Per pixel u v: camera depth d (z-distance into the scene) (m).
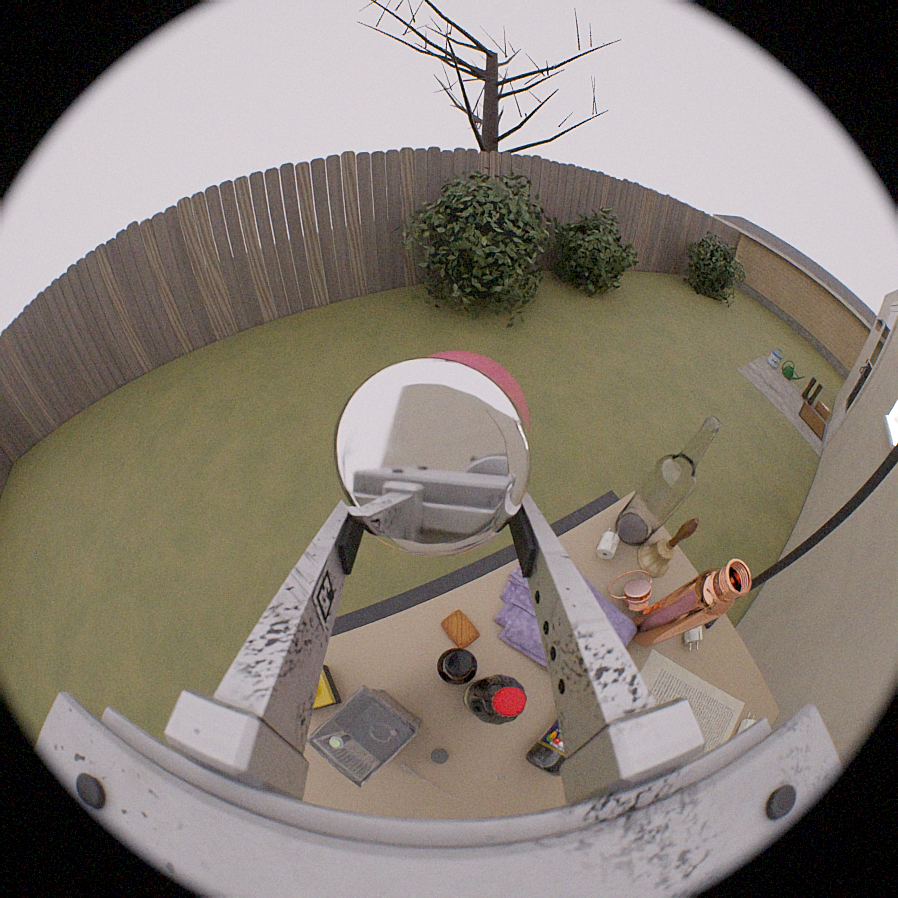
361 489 0.083
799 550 0.273
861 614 0.259
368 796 0.293
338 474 0.084
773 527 1.481
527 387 2.297
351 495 0.084
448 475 0.080
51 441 1.906
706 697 0.356
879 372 0.946
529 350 2.625
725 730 0.294
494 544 1.528
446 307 3.122
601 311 3.285
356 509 0.085
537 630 0.472
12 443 1.510
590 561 0.570
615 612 0.468
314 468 1.803
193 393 2.288
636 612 0.496
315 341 2.714
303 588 0.064
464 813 0.278
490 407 0.075
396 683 0.431
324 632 0.068
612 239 3.002
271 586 1.338
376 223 2.817
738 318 4.063
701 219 4.249
